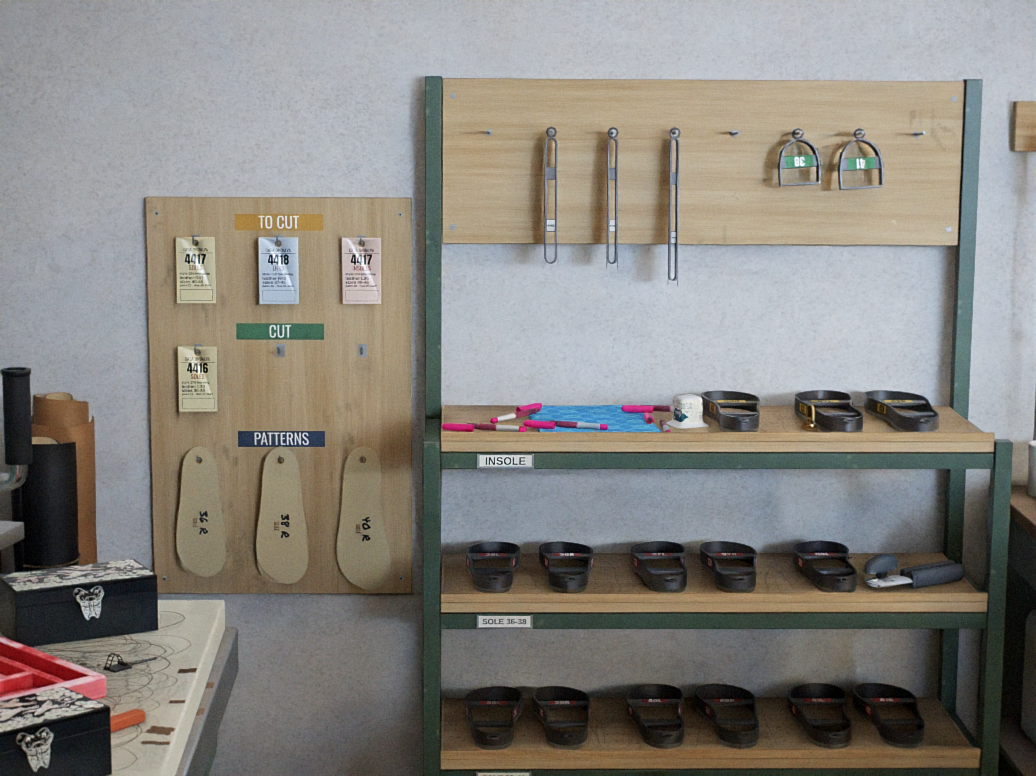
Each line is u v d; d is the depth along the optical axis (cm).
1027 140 390.9
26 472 265.6
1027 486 393.3
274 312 393.1
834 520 404.1
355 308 393.4
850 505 403.7
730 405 386.0
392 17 386.1
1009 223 395.5
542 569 389.4
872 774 374.4
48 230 390.8
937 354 399.3
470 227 388.6
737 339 397.8
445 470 400.4
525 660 407.0
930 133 388.1
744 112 386.5
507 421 380.4
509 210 388.3
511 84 384.5
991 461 365.5
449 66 387.8
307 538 399.4
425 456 362.1
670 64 388.9
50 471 365.5
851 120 387.3
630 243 390.0
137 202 390.4
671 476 401.8
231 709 407.0
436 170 385.9
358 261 390.3
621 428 372.0
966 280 392.0
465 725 389.7
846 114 387.1
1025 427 402.1
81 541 384.3
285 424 396.6
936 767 374.4
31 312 393.2
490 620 367.7
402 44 386.9
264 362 394.6
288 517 397.7
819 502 403.4
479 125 385.6
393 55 387.2
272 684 406.4
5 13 384.0
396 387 396.1
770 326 397.5
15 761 199.9
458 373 397.4
